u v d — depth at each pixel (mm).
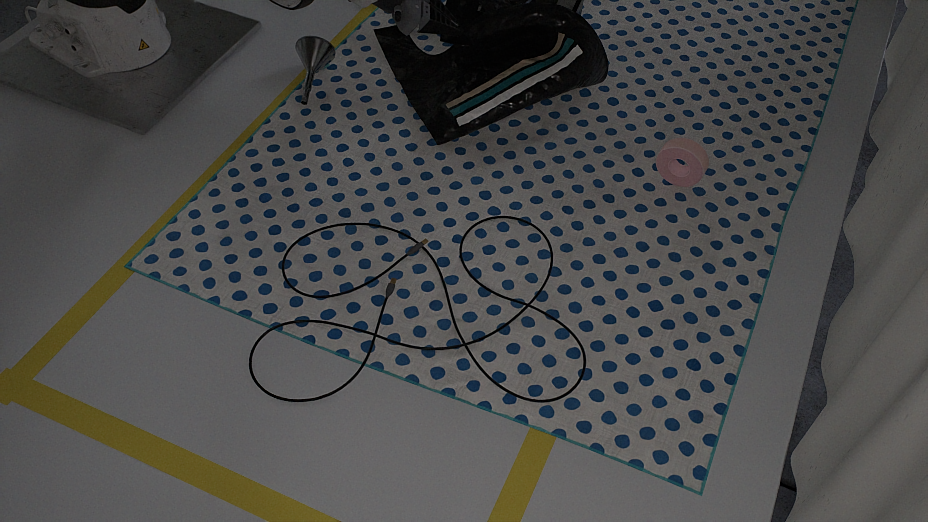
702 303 1069
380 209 1164
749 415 967
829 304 2175
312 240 1124
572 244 1129
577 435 945
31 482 899
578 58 1230
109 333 1023
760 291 1083
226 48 1375
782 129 1288
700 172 1164
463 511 886
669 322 1048
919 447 587
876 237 1047
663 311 1059
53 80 1312
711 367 1007
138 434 936
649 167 1228
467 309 1055
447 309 1054
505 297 1063
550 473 915
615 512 889
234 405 962
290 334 1026
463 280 1085
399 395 975
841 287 2212
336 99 1314
